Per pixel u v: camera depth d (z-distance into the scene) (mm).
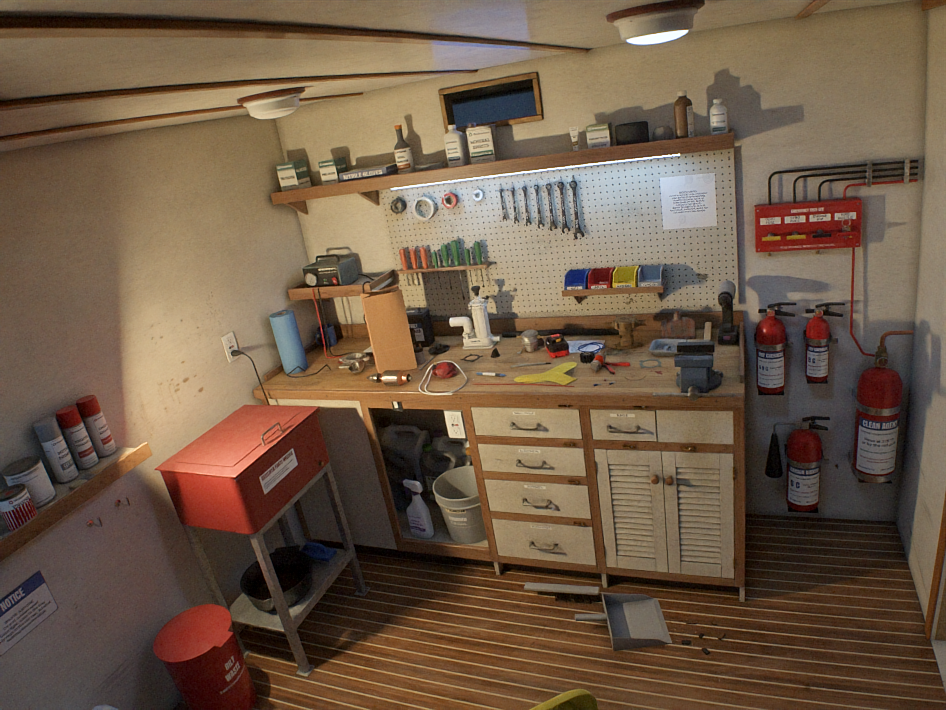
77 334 2030
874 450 2405
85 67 772
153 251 2317
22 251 1857
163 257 2360
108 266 2140
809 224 2292
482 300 2760
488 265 2794
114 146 2156
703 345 2055
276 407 2574
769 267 2455
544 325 2858
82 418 1995
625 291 2529
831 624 2232
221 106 1956
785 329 2446
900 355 2405
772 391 2511
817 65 2141
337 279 2933
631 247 2588
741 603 2404
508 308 2881
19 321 1849
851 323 2387
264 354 2875
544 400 2305
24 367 1862
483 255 2825
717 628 2314
